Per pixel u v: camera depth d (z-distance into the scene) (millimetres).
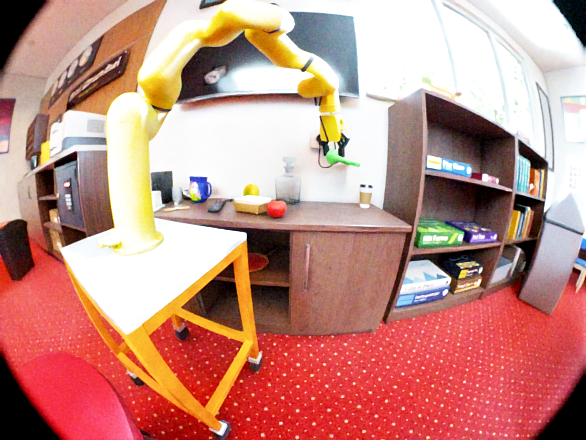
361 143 890
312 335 732
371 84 857
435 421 223
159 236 336
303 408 384
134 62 710
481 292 747
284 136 888
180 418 257
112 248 263
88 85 673
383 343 651
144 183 279
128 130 221
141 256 261
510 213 625
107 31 544
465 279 774
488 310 653
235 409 353
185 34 216
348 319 668
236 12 214
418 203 624
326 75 454
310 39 686
